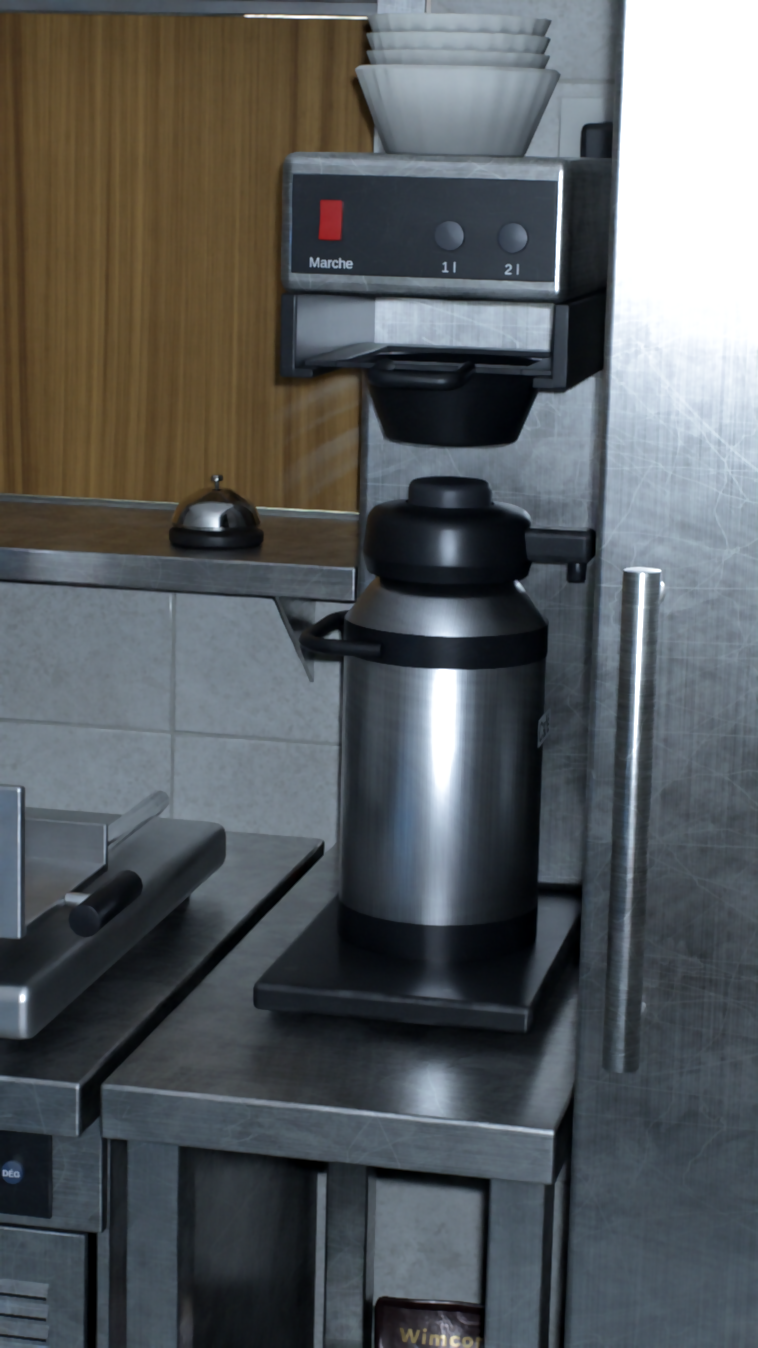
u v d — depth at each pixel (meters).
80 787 2.597
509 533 2.034
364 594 2.078
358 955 2.070
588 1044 1.676
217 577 2.346
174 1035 1.968
